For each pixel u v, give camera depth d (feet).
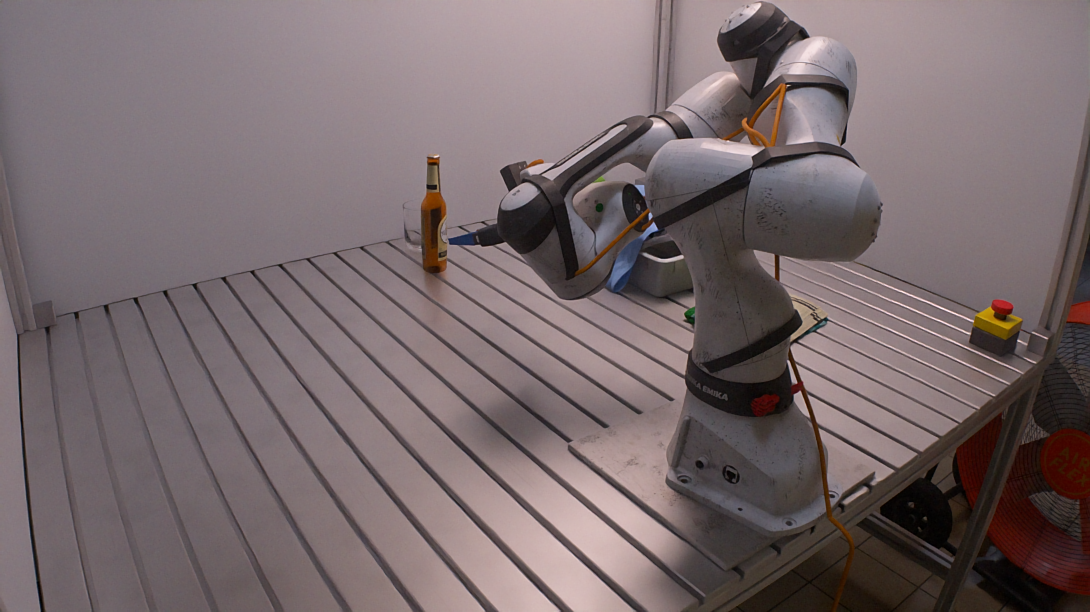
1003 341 3.939
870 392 3.639
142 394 3.492
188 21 4.131
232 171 4.626
